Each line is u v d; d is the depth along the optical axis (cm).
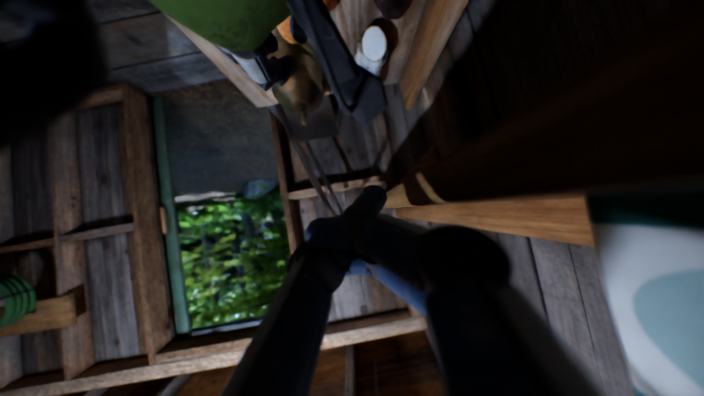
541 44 19.2
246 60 7.8
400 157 82.6
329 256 6.1
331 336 88.2
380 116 96.5
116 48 80.8
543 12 18.4
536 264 25.0
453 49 33.2
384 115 96.5
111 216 101.2
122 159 103.7
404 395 71.3
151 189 100.9
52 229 100.6
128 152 94.8
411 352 88.8
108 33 74.6
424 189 6.8
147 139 103.4
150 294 90.9
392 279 5.6
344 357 92.7
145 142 102.1
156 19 73.4
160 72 96.9
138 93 102.7
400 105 68.5
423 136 54.1
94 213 101.3
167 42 82.9
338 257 6.4
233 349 87.6
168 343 94.2
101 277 98.6
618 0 13.4
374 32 25.0
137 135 98.6
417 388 72.9
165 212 104.0
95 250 99.7
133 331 96.5
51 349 95.7
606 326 18.1
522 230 17.6
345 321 96.6
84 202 101.8
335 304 98.0
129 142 95.2
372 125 99.1
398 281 5.4
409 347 91.6
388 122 91.2
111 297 97.9
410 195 8.7
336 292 98.5
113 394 92.9
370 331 88.4
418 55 29.7
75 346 89.6
